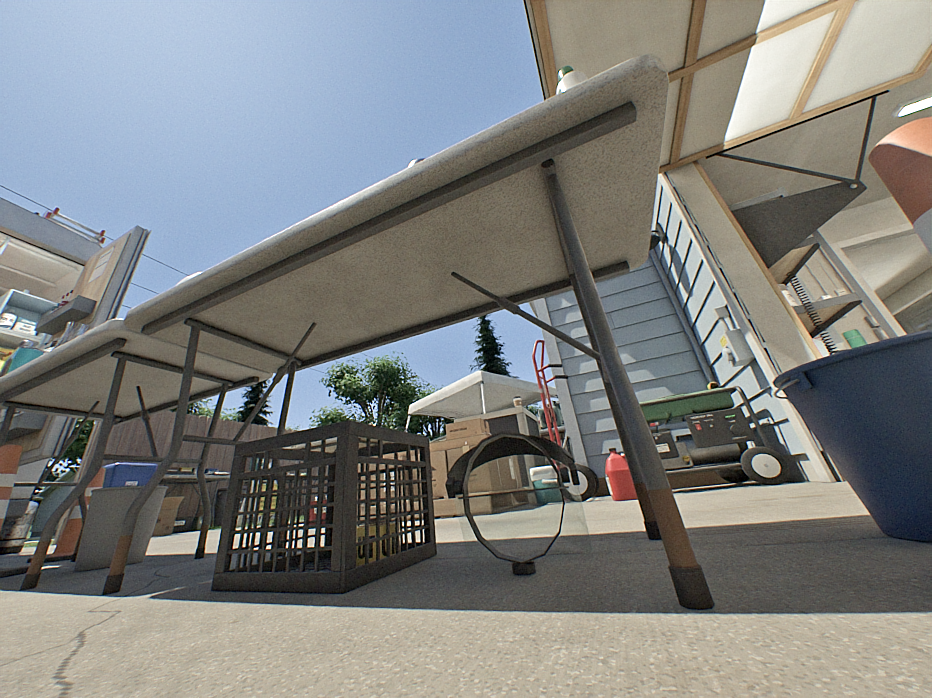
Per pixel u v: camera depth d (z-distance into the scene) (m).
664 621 0.307
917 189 0.354
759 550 0.512
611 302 3.208
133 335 1.079
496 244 0.852
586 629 0.310
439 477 2.294
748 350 1.893
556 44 1.620
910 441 0.445
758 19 1.589
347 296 0.999
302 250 0.804
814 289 3.364
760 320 1.818
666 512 0.362
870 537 0.504
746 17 1.578
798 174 2.991
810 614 0.284
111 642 0.398
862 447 0.490
